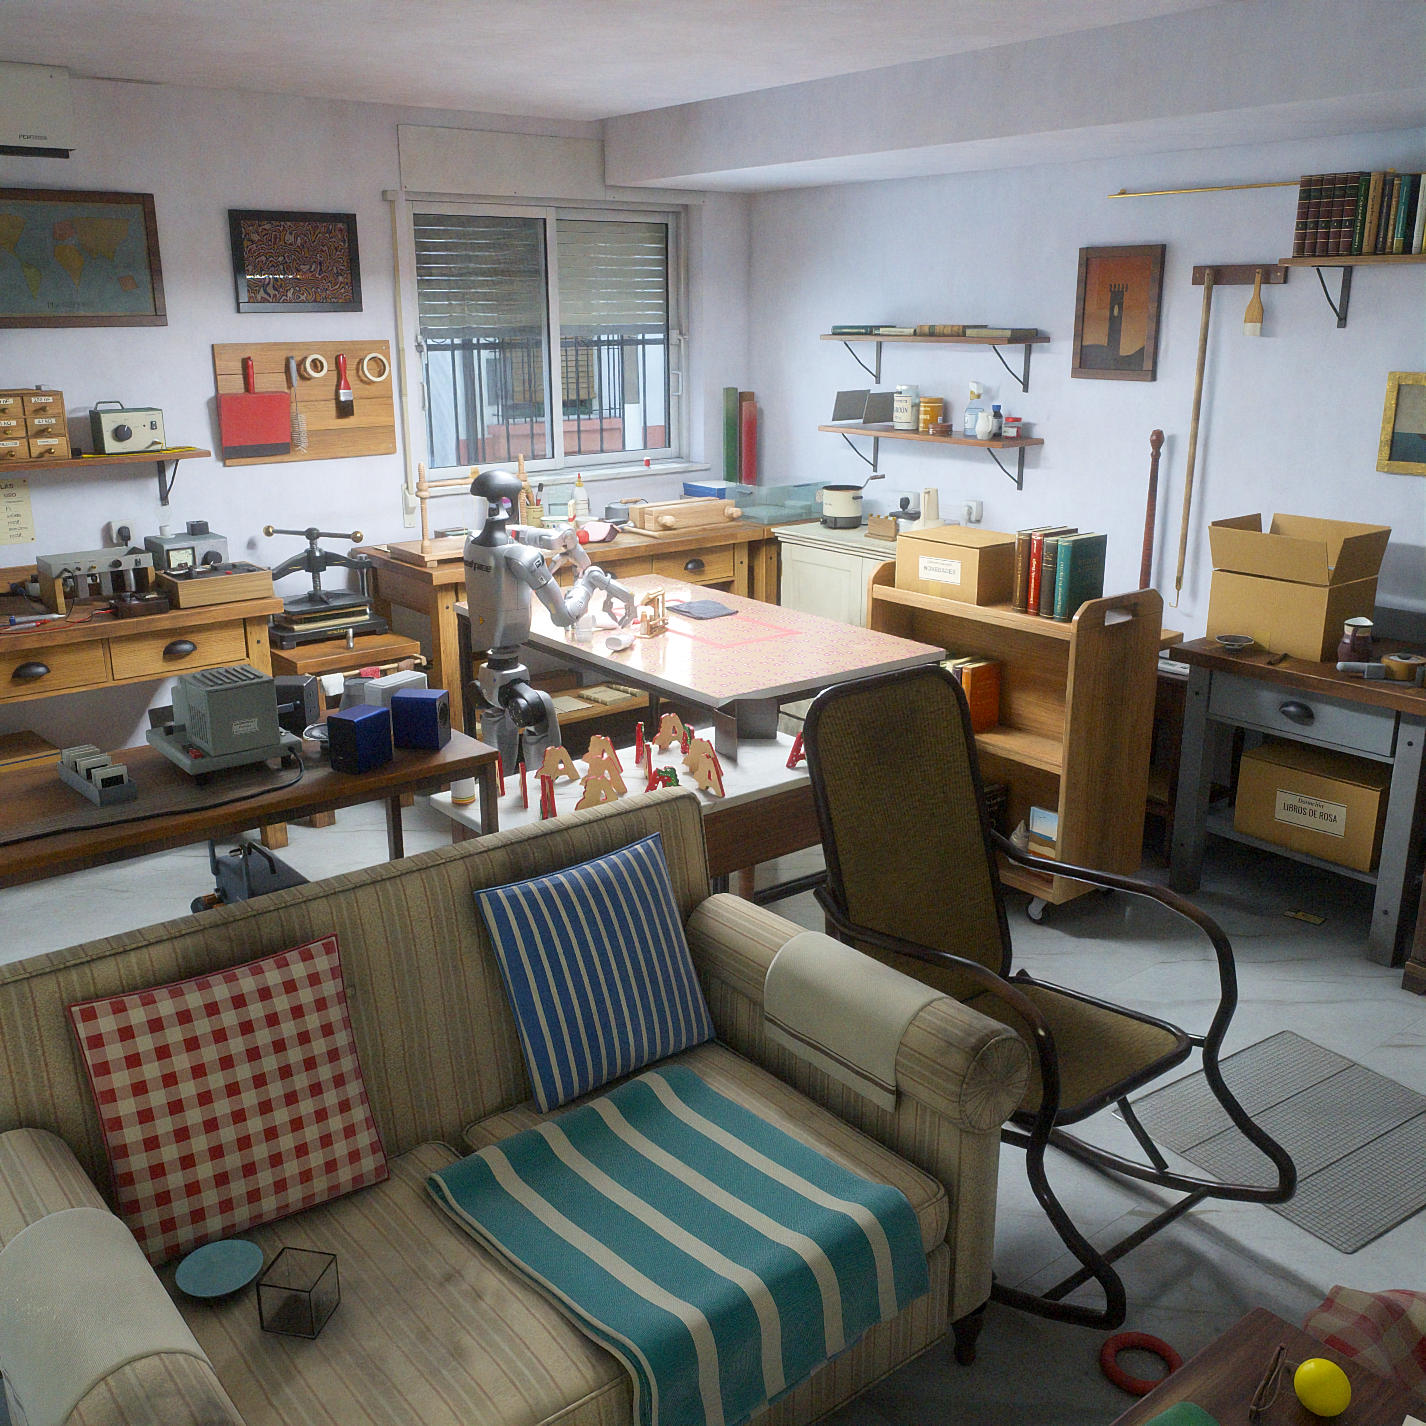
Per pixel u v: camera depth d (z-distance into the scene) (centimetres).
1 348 437.0
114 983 205.6
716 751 321.2
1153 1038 264.3
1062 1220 230.7
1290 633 394.1
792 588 563.2
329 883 228.9
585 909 242.2
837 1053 234.2
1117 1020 273.0
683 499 609.8
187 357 472.8
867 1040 227.6
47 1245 168.8
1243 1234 270.9
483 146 522.4
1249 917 409.7
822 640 407.4
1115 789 400.4
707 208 593.1
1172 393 461.1
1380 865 375.0
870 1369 215.1
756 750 322.0
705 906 266.3
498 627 383.1
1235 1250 266.4
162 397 470.5
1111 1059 257.2
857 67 406.9
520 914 236.6
